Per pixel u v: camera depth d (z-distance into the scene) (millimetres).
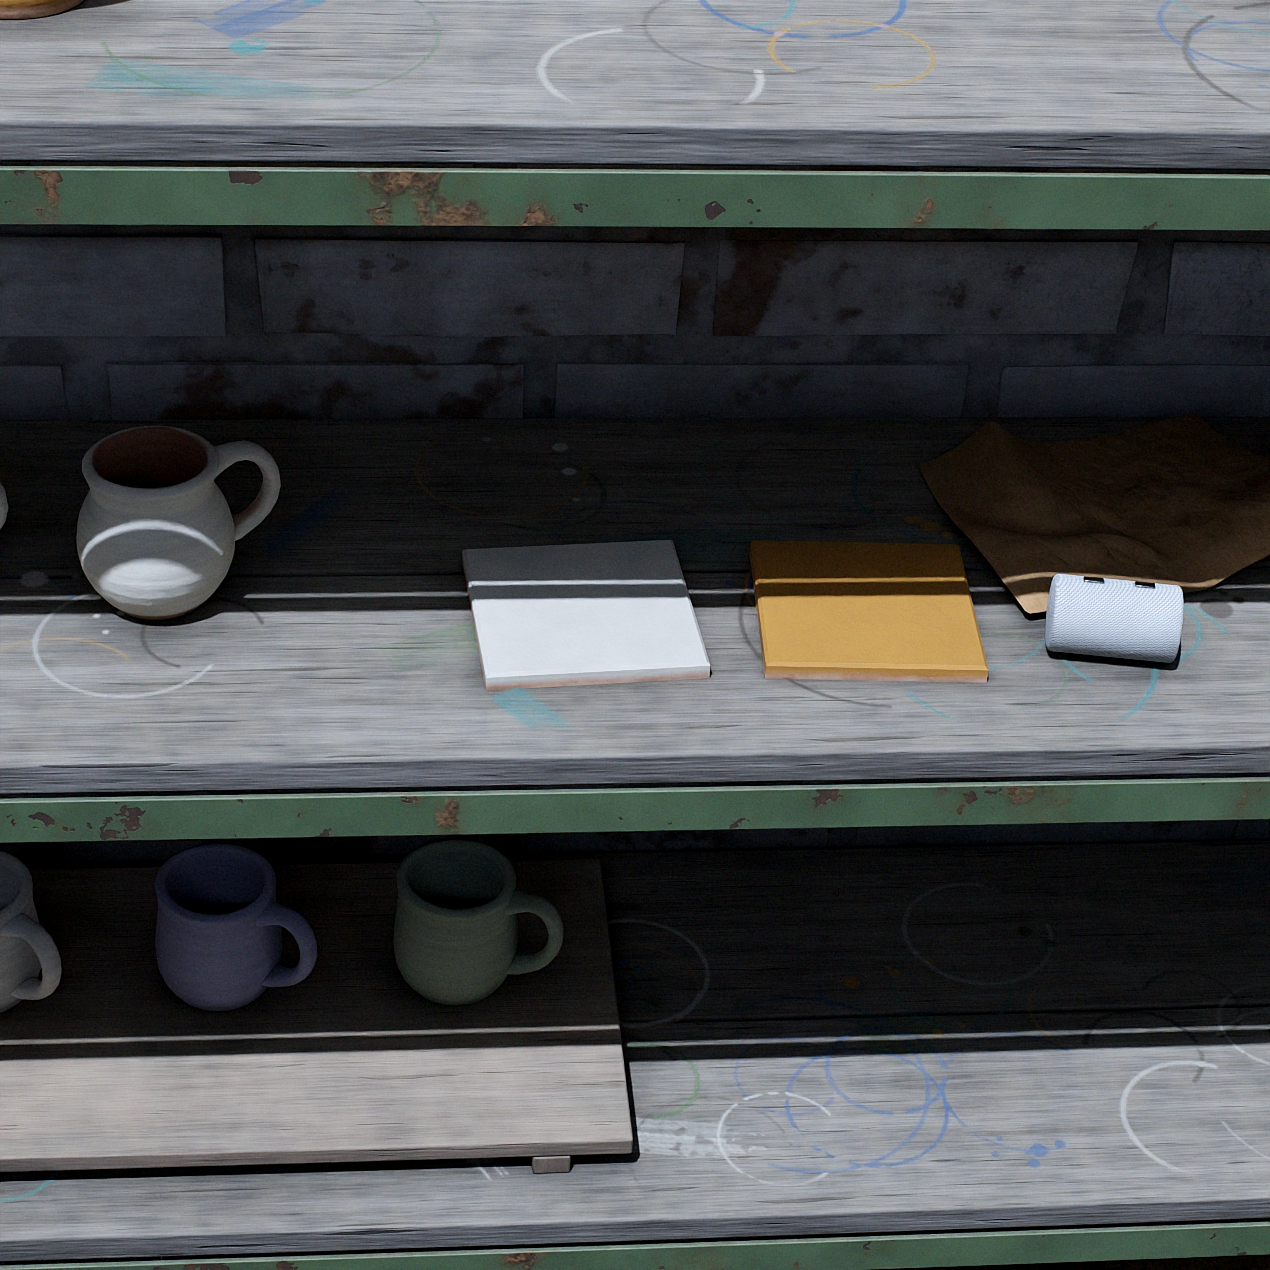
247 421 1747
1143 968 1925
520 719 1503
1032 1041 1858
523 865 1936
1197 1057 1853
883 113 1283
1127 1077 1834
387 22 1340
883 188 1284
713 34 1349
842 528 1680
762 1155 1758
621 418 1775
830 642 1560
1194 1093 1825
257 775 1467
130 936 1853
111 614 1565
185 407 1765
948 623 1582
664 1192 1727
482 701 1515
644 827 1508
